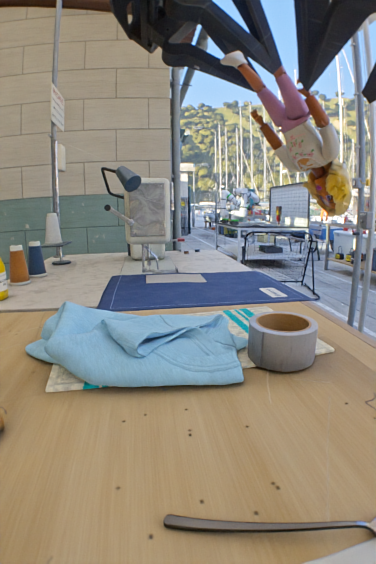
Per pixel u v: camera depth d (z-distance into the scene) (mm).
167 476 226
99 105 1949
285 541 163
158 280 892
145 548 162
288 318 445
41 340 470
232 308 651
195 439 270
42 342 463
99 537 167
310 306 657
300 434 270
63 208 2067
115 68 1905
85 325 448
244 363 406
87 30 1803
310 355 386
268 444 260
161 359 359
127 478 222
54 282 899
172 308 653
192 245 8975
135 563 151
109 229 2151
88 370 339
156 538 170
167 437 272
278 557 152
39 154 1956
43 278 957
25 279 871
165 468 234
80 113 1940
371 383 346
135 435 274
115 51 1874
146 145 2064
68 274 1015
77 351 351
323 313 610
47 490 202
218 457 246
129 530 175
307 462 234
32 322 565
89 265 1181
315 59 124
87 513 186
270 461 239
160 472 230
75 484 211
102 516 185
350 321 2565
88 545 160
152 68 1945
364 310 2154
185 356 370
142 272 1019
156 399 334
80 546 159
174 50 191
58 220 1195
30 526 168
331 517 177
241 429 282
